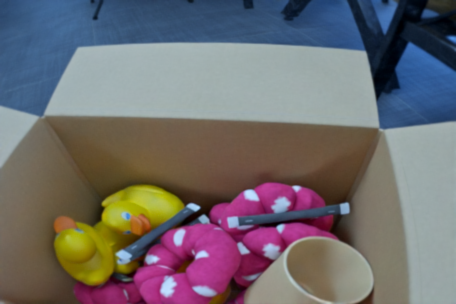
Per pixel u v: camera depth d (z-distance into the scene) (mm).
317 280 297
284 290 227
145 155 360
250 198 329
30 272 298
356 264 266
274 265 252
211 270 259
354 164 331
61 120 327
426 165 238
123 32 1114
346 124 289
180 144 337
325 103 300
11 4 1883
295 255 284
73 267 326
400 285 185
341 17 1149
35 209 320
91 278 311
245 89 314
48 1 1709
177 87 322
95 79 339
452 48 291
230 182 383
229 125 306
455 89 773
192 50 346
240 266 311
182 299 247
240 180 378
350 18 1143
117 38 1076
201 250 277
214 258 266
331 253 281
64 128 338
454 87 780
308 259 291
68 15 1380
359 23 730
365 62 323
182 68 334
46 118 328
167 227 337
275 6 1247
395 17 347
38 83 885
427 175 231
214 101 311
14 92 861
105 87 332
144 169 383
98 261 335
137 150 354
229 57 337
